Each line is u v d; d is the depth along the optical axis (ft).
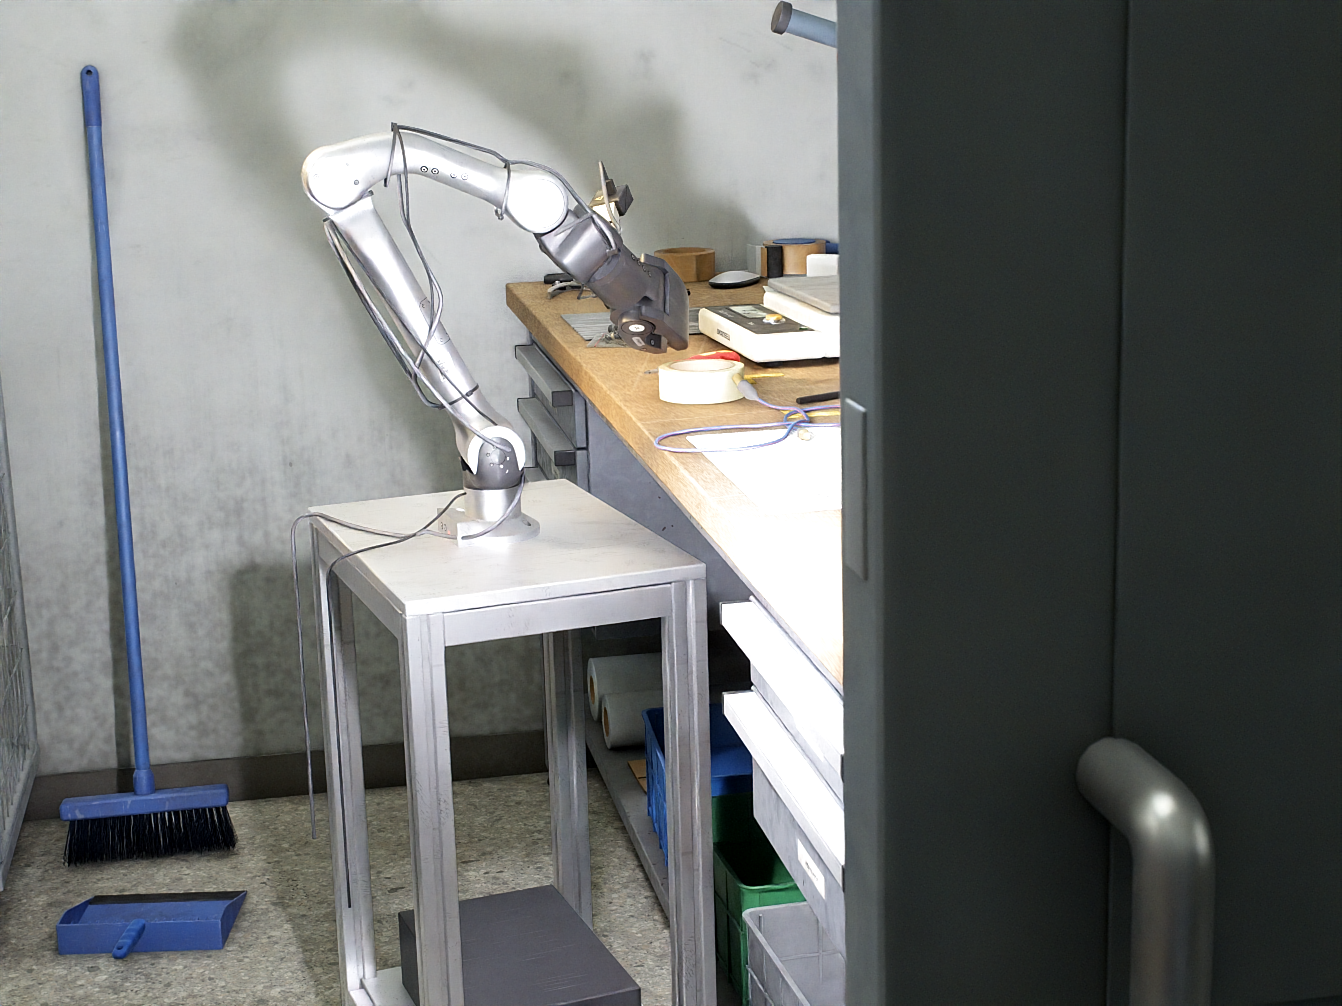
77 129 11.387
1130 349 1.943
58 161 11.405
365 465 12.093
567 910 8.779
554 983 8.129
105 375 11.703
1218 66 1.899
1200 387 1.965
